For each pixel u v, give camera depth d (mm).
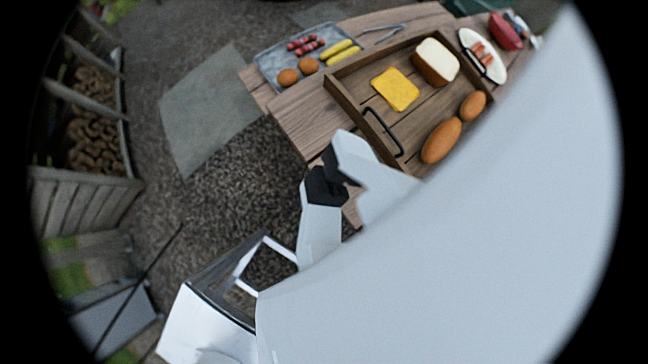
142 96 1063
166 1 1269
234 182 1036
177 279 901
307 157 322
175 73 1110
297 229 1025
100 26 617
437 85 342
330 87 318
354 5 1313
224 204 1013
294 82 631
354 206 316
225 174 1038
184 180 1004
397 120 334
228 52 1150
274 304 68
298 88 338
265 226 1015
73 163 381
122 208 826
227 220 1002
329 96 340
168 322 227
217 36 1179
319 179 84
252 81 663
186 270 922
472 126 350
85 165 485
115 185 664
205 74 1114
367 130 309
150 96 1069
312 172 83
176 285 891
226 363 208
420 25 787
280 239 1010
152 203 963
